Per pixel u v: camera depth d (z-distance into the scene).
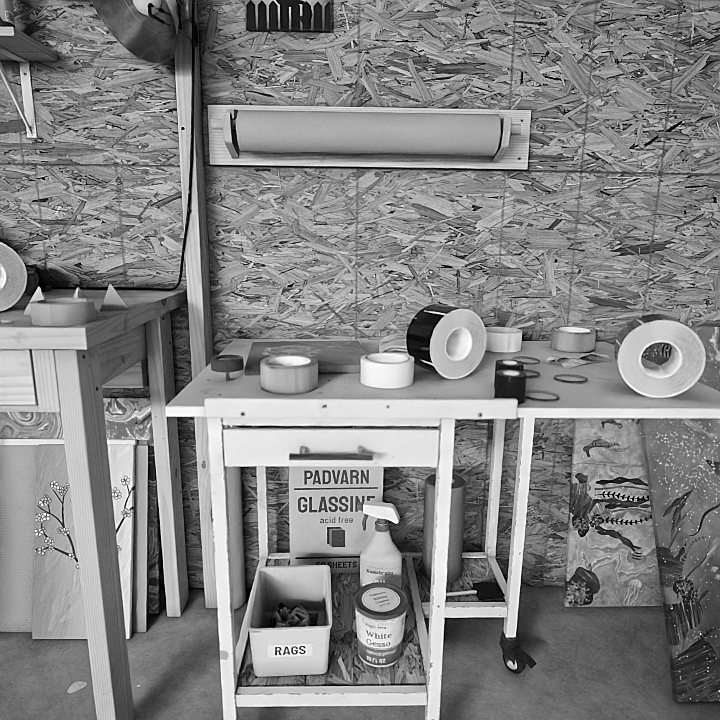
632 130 1.441
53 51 1.351
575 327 1.426
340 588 1.441
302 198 1.461
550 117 1.430
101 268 1.489
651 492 1.430
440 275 1.513
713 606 1.360
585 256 1.511
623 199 1.480
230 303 1.517
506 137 1.331
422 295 1.524
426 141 1.318
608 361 1.271
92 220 1.461
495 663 1.430
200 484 1.537
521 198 1.473
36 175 1.433
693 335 0.956
